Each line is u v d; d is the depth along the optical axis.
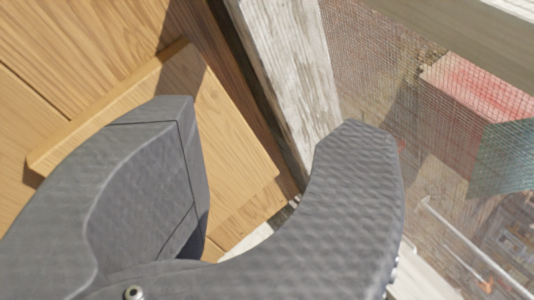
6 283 0.076
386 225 0.088
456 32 0.194
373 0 0.235
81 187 0.094
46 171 0.386
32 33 0.325
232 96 0.498
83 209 0.089
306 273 0.077
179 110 0.129
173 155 0.124
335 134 0.120
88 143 0.110
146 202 0.118
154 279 0.076
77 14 0.336
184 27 0.402
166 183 0.125
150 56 0.399
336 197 0.094
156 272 0.092
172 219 0.135
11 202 0.407
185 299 0.073
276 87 0.479
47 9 0.321
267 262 0.079
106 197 0.096
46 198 0.092
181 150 0.129
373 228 0.087
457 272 0.559
